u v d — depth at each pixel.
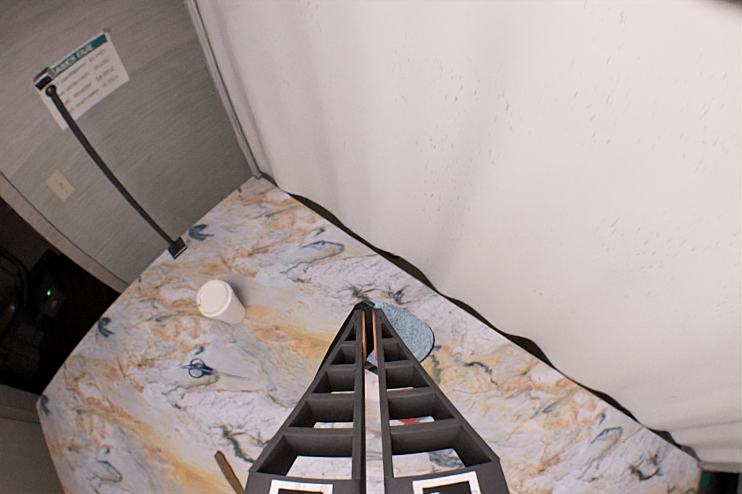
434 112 0.336
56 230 0.606
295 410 0.083
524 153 0.273
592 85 0.173
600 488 0.299
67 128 0.523
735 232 0.108
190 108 0.901
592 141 0.212
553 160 0.256
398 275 0.677
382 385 0.092
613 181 0.219
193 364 0.556
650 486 0.242
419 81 0.313
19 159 0.400
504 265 0.439
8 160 0.363
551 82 0.199
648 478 0.259
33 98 0.367
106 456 0.375
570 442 0.394
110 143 0.692
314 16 0.325
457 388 0.510
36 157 0.457
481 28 0.215
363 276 0.681
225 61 0.569
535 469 0.377
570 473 0.349
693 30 0.068
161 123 0.831
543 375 0.499
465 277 0.534
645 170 0.180
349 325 0.131
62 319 1.432
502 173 0.313
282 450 0.072
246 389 0.526
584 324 0.387
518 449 0.413
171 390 0.513
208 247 0.756
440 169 0.406
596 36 0.139
